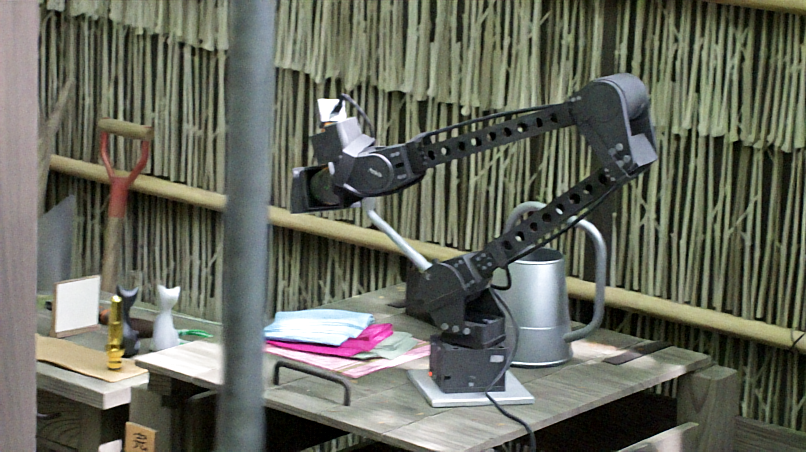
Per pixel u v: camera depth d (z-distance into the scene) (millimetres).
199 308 4651
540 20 4033
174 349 3656
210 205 4545
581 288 4014
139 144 4699
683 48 3841
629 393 3572
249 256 520
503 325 3503
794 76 3719
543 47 4038
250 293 523
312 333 3687
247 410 529
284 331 3700
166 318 3893
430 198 4243
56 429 3831
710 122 3842
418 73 4213
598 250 3598
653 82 3892
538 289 3624
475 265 3454
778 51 3747
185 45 4572
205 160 4596
